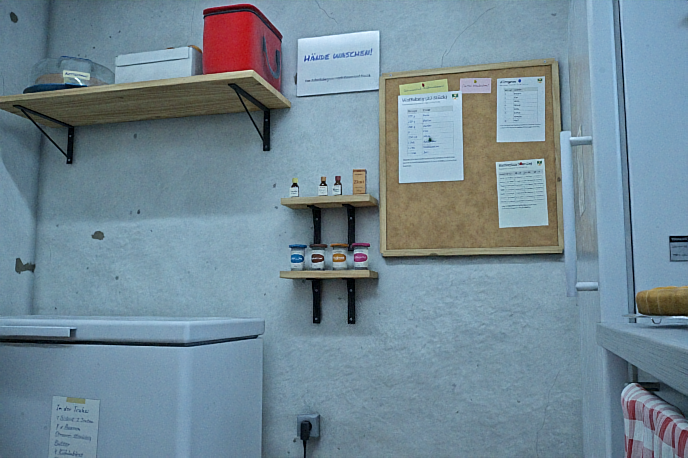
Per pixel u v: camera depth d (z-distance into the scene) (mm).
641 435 775
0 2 2406
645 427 742
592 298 1426
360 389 2141
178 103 2258
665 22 1293
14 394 1785
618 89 1314
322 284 2216
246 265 2297
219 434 1814
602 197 1287
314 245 2126
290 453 2181
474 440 2031
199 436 1704
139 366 1693
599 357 1315
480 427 2030
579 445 1950
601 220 1284
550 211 2029
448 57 2191
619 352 916
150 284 2392
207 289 2326
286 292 2246
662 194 1258
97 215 2487
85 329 1744
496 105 2111
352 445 2127
